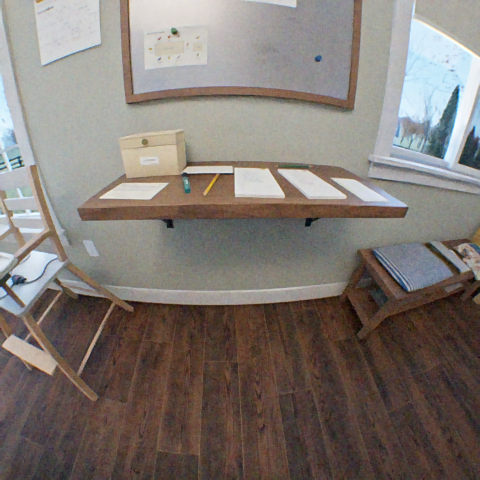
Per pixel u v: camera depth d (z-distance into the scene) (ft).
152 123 1.950
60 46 1.259
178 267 3.200
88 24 1.187
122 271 3.280
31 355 1.558
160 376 2.428
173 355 2.774
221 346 2.960
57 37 1.189
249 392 2.253
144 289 3.522
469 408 1.120
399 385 1.860
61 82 1.522
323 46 1.423
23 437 1.093
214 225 2.737
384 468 0.986
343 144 2.083
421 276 2.058
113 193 1.371
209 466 1.336
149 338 3.016
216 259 3.101
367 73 1.553
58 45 1.246
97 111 1.800
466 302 2.766
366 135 1.991
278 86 1.718
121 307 3.553
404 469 0.895
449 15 0.873
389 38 1.253
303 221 2.723
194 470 1.282
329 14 1.200
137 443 1.492
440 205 2.553
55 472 0.909
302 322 3.302
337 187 1.488
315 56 1.498
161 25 1.312
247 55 1.538
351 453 1.260
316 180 1.555
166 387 2.281
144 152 1.590
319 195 1.251
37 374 1.939
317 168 2.044
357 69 1.498
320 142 2.087
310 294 3.679
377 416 1.577
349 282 3.382
